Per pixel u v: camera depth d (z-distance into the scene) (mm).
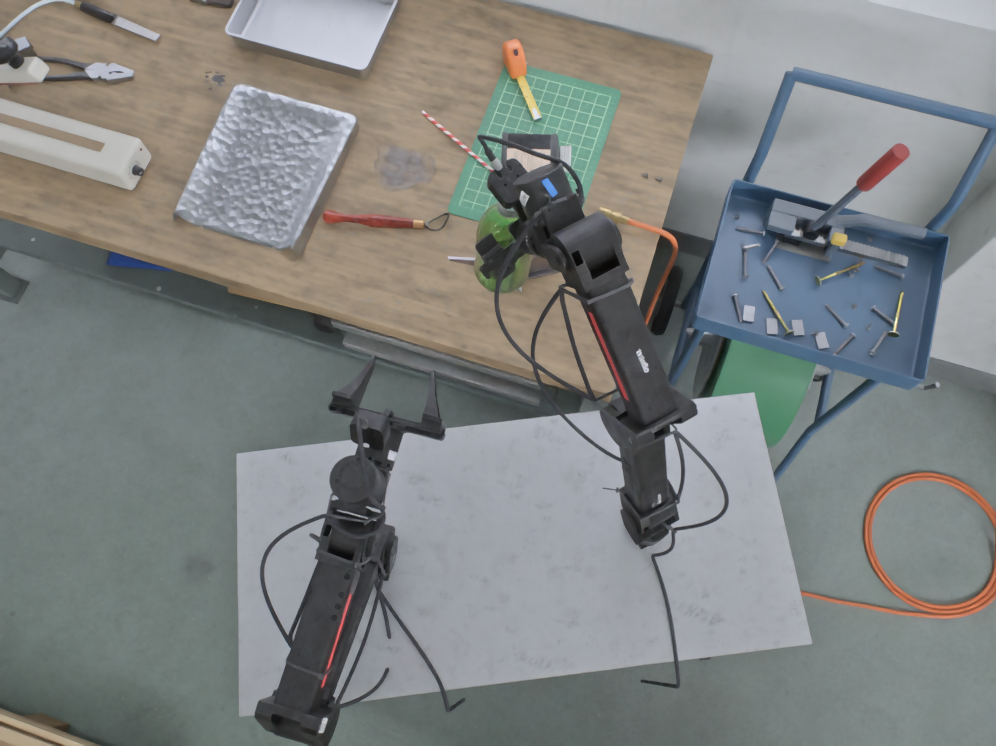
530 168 1487
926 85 1581
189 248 1520
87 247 2238
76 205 1553
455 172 1568
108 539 2162
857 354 1479
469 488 1400
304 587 1350
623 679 2034
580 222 925
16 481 2216
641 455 1106
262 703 1051
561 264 928
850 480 2190
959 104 1599
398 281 1493
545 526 1378
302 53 1608
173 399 2287
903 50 1524
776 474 2093
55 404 2286
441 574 1354
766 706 2010
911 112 1655
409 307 1476
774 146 1876
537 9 1719
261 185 1554
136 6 1706
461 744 1990
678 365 1789
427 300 1480
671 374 1859
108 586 2122
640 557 1359
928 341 1443
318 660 1067
